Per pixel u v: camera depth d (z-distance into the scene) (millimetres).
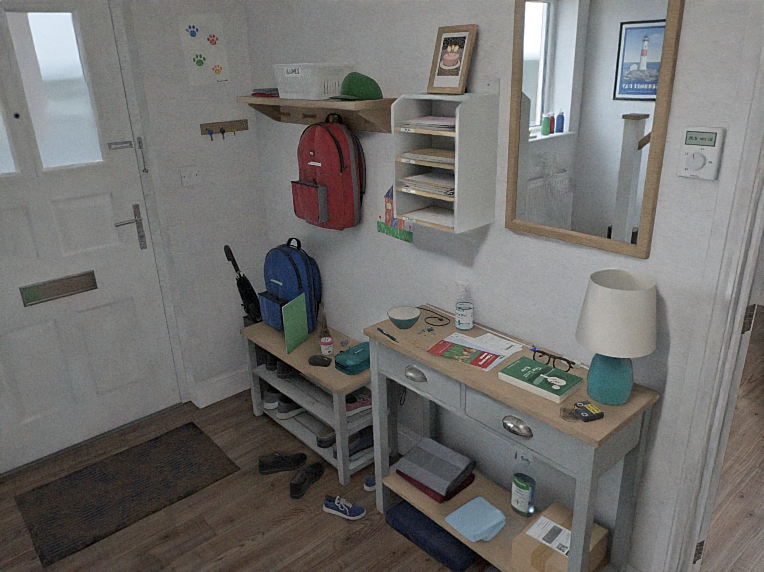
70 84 2440
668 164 1471
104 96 2527
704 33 1335
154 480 2574
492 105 1782
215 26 2658
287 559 2149
